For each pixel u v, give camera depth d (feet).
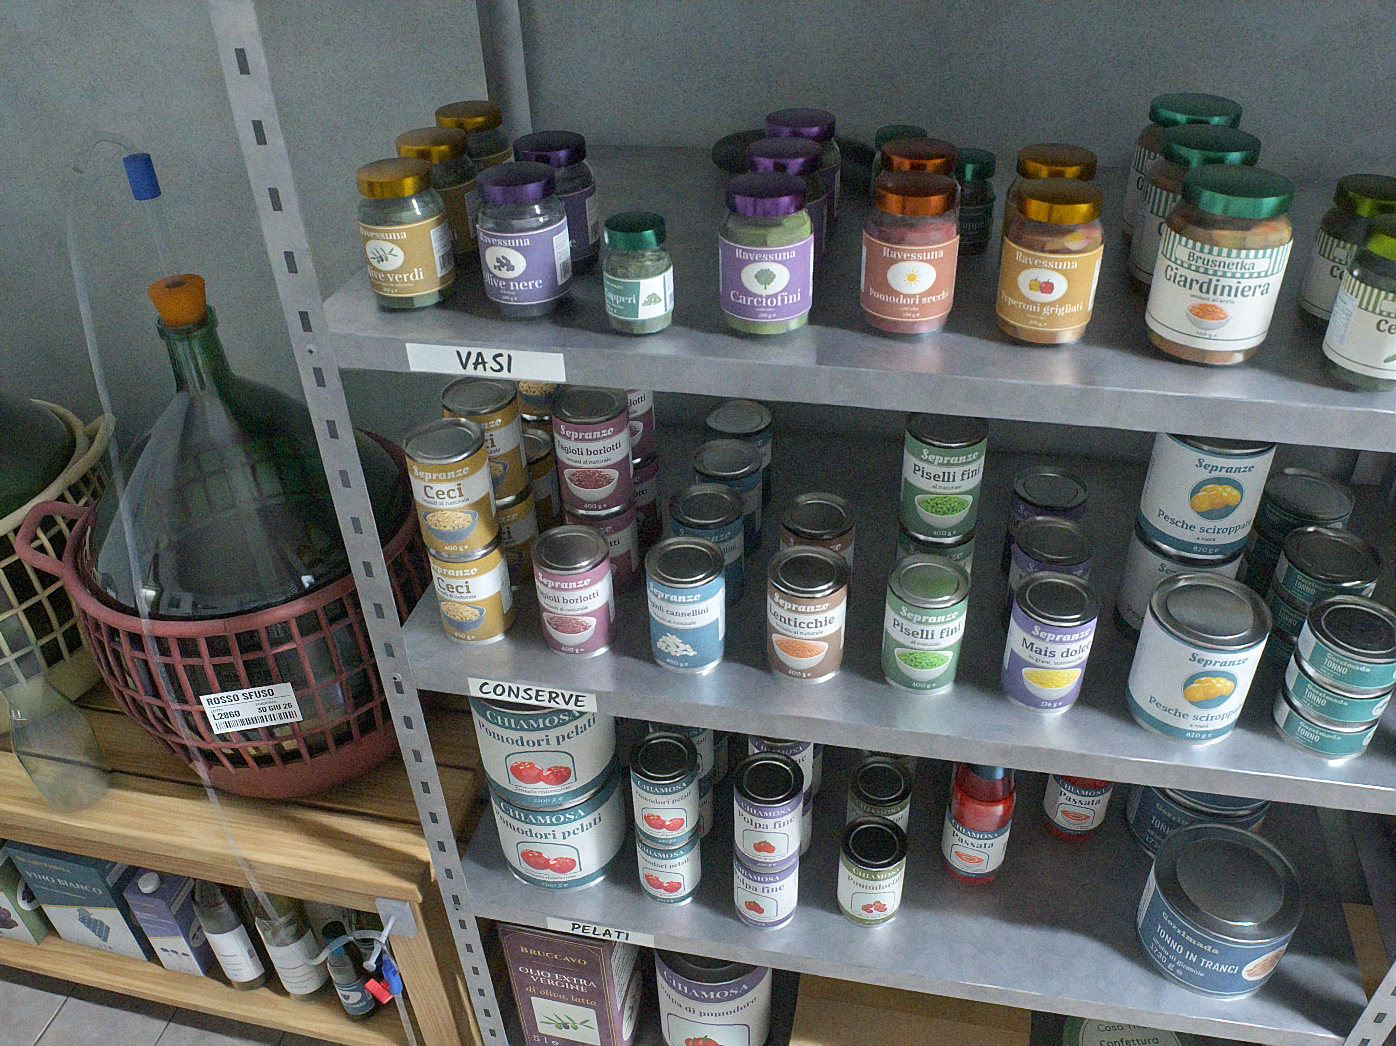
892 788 4.284
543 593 3.493
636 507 3.961
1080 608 3.198
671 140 4.133
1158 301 2.625
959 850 4.214
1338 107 3.582
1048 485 3.710
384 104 4.280
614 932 4.250
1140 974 3.979
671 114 4.075
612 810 4.275
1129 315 2.849
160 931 5.474
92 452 4.772
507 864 4.454
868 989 4.948
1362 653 2.958
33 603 4.695
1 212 4.948
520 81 4.062
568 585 3.427
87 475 4.996
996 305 2.763
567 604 3.472
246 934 5.395
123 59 4.388
